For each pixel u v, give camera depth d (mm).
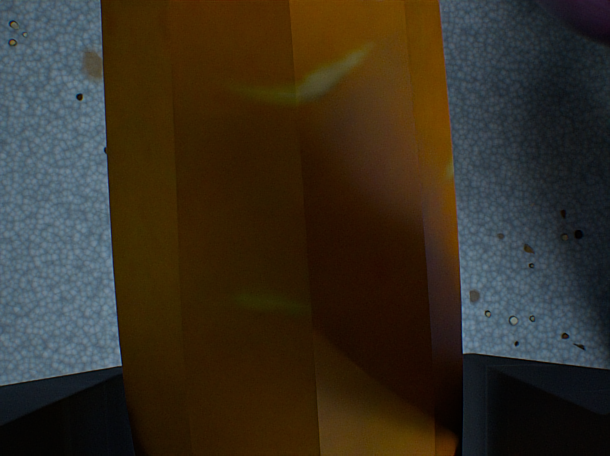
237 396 144
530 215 421
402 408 147
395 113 140
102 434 154
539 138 425
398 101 140
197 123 139
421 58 143
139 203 146
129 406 156
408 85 140
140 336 150
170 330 146
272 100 135
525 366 155
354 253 141
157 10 138
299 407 142
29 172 393
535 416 138
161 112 141
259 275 140
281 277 139
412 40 141
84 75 399
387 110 140
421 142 143
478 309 414
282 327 141
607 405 123
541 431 136
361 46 137
